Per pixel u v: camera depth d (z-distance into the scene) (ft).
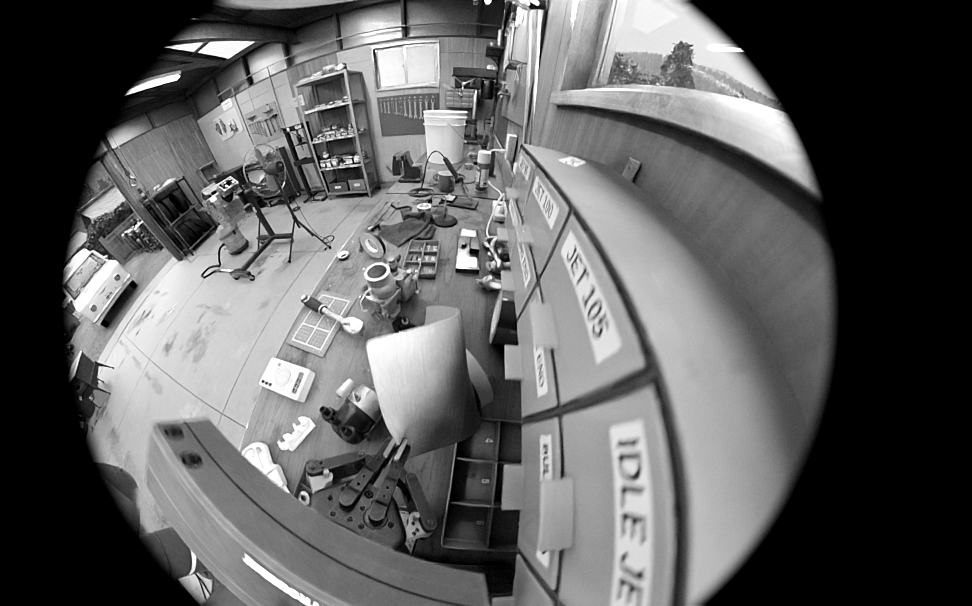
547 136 1.436
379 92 6.106
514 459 0.996
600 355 0.228
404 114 6.875
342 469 0.476
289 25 2.942
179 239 6.002
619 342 0.196
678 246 0.288
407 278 1.475
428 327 0.632
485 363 1.374
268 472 0.788
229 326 4.550
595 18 0.496
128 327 3.872
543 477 0.297
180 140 4.549
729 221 0.238
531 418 0.435
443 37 4.268
